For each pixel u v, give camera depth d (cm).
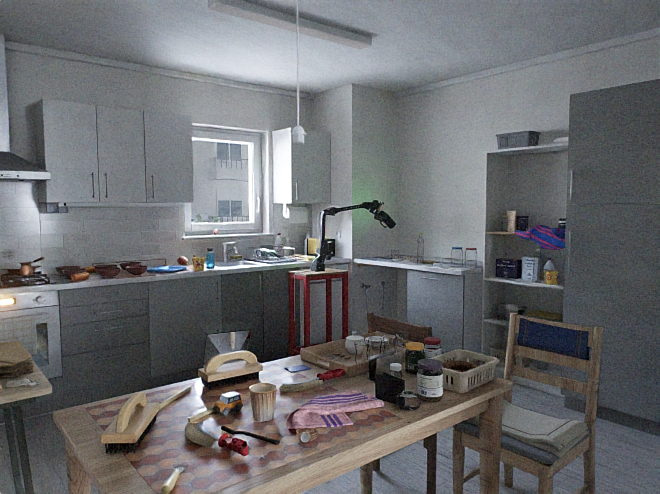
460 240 473.0
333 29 333.2
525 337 240.7
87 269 387.6
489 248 417.7
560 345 228.1
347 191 496.4
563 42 366.0
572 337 225.0
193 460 129.9
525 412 225.2
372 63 417.5
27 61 369.9
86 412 160.9
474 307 412.3
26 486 183.3
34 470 269.4
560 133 394.7
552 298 403.6
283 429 147.8
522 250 421.8
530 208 414.4
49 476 263.3
